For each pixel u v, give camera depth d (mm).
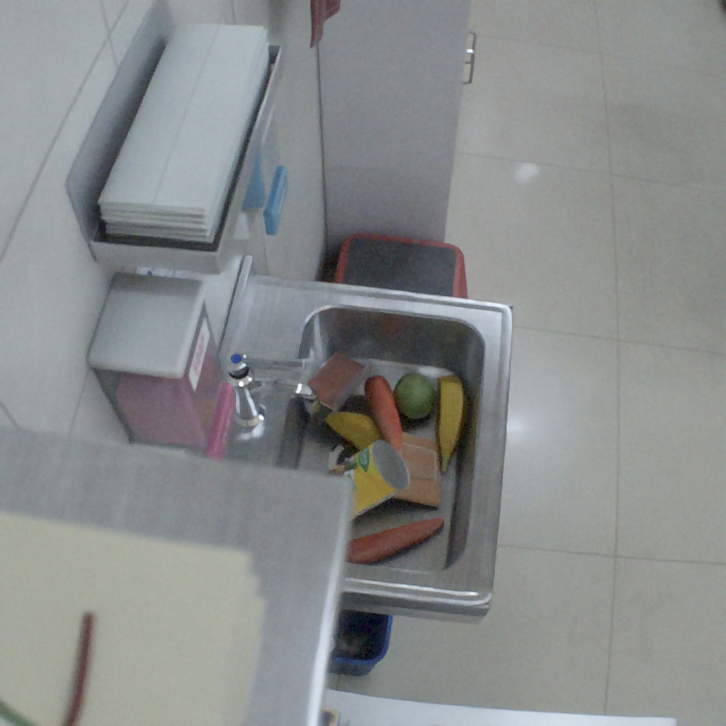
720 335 2266
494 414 1202
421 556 1227
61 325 655
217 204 696
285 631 302
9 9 482
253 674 294
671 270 2376
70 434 698
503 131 2647
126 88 708
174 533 321
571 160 2587
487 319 1281
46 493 328
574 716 963
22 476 332
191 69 741
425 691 1813
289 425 1235
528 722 962
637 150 2615
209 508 326
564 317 2297
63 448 338
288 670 294
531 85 2761
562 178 2548
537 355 2238
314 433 1326
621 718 958
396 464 1211
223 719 264
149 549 288
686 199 2514
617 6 3015
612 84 2775
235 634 276
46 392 640
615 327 2280
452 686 1817
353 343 1363
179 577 284
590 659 1837
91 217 680
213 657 273
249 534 321
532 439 2119
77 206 648
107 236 718
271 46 807
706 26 2979
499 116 2682
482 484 1150
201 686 268
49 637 275
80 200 652
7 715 261
